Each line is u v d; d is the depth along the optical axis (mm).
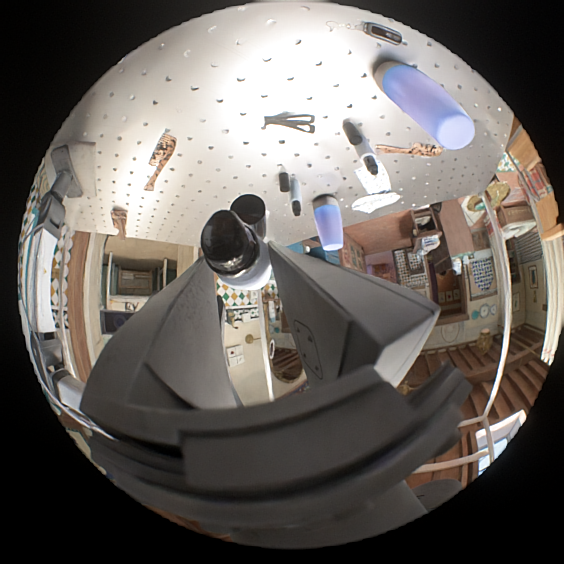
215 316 72
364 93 144
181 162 258
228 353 1189
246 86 133
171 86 84
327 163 338
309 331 52
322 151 298
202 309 58
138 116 102
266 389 1435
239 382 1227
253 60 86
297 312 60
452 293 5801
